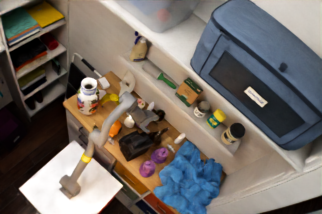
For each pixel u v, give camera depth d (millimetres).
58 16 1598
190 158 1485
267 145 1148
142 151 1337
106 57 1632
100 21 1439
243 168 1349
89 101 1278
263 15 708
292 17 725
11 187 1825
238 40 584
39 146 2120
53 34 1931
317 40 707
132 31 1309
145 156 1416
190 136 1537
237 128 1120
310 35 716
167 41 829
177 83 1326
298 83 558
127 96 1056
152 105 1503
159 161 1396
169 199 1305
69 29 1743
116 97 1385
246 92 674
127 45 1410
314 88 566
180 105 1247
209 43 662
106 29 1448
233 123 1223
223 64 669
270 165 1031
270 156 1115
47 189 1185
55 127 2277
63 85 2447
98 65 1766
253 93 657
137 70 1263
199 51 718
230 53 629
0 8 1122
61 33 1823
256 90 644
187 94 1204
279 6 734
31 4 1626
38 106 2229
